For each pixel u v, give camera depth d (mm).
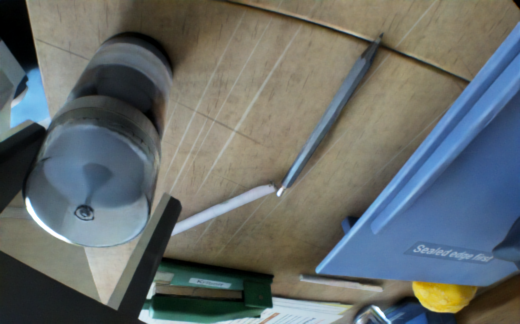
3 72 601
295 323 491
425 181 157
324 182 234
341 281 369
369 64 146
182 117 185
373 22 132
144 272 84
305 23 136
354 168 220
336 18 132
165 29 139
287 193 245
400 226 208
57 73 154
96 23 134
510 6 117
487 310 423
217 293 333
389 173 223
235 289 367
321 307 439
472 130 125
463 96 123
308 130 193
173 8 130
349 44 143
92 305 59
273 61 154
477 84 115
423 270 267
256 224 279
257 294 343
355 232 215
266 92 171
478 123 122
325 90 168
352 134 194
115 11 129
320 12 131
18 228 1465
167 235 100
